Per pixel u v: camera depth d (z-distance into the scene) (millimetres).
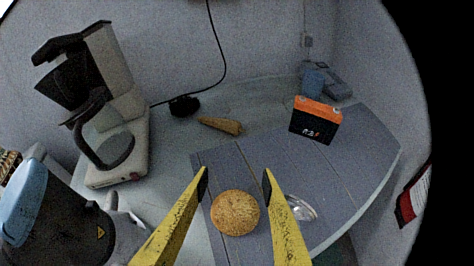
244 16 337
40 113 417
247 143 301
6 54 166
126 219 209
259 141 296
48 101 400
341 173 189
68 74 159
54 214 80
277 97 388
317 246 136
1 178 222
